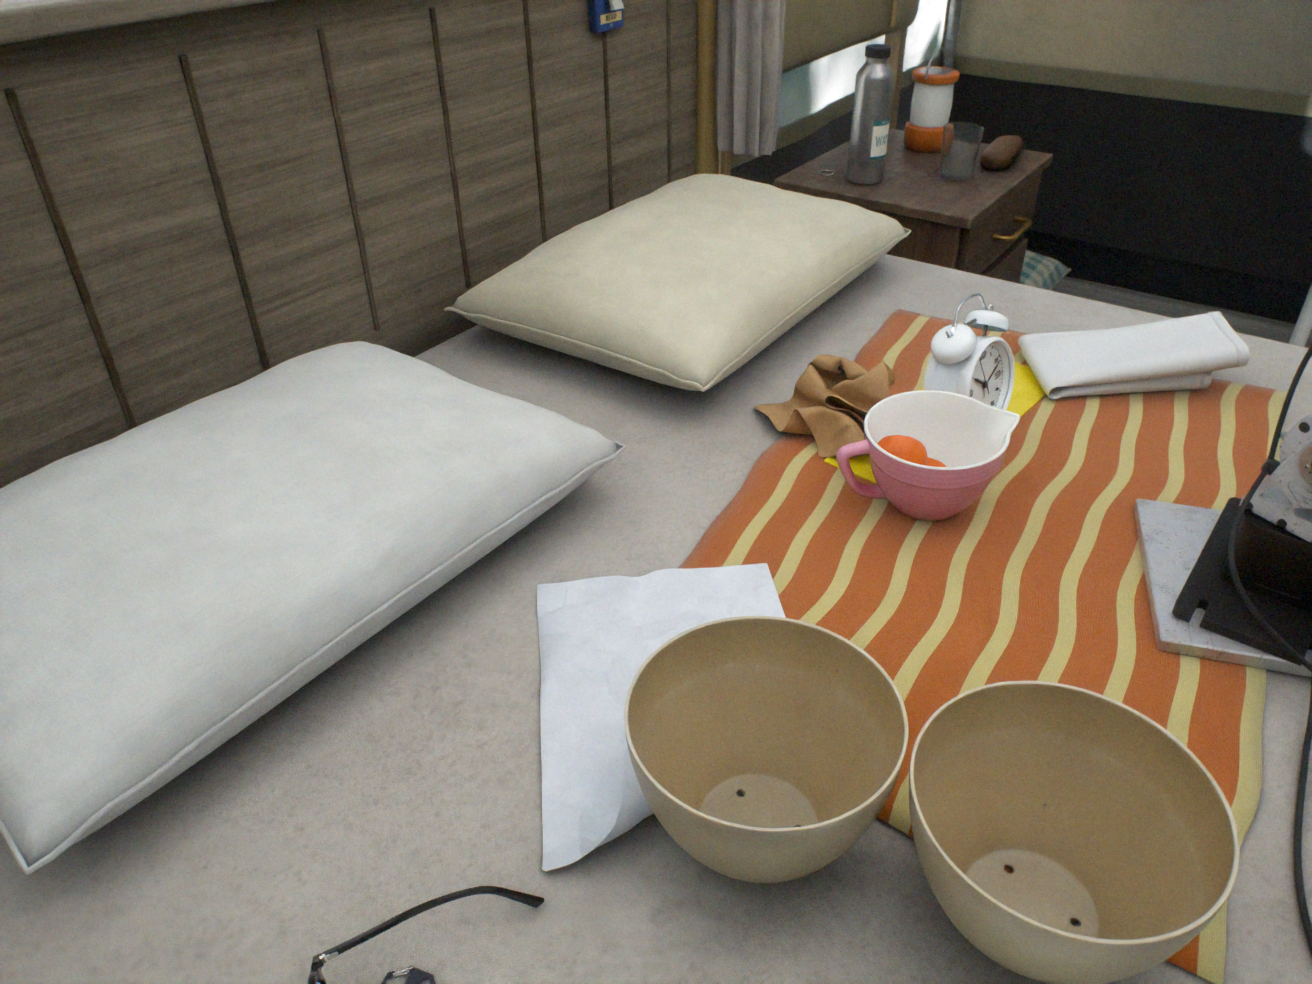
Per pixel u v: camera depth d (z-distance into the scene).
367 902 0.651
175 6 0.907
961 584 0.912
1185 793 0.600
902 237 1.495
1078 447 1.107
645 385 1.238
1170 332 1.206
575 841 0.681
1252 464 1.074
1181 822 0.601
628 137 1.590
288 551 0.768
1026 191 1.998
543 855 0.675
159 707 0.670
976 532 0.978
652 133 1.639
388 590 0.806
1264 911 0.642
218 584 0.733
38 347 0.941
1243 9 2.377
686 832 0.586
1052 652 0.838
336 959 0.619
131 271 0.992
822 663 0.702
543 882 0.662
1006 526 0.986
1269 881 0.660
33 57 0.861
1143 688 0.803
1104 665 0.825
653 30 1.556
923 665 0.826
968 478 0.922
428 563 0.835
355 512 0.812
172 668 0.684
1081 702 0.640
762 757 0.729
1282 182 2.495
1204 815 0.583
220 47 0.995
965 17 2.749
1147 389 1.193
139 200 0.976
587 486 1.053
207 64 0.989
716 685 0.719
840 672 0.694
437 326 1.371
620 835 0.692
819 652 0.700
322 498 0.817
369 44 1.137
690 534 0.982
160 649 0.689
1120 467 1.072
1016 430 1.138
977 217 1.760
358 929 0.635
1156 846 0.616
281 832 0.696
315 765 0.745
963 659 0.832
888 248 1.483
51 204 0.908
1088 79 2.640
